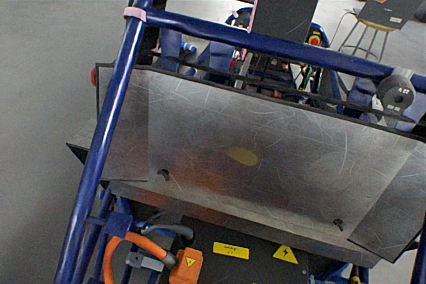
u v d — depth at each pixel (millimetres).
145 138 530
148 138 530
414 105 383
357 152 445
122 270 1082
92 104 1782
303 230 569
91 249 624
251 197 559
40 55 2127
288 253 675
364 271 696
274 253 670
